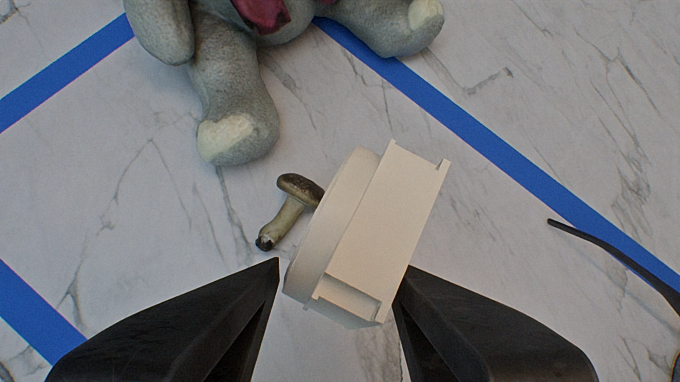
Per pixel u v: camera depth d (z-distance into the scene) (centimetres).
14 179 28.7
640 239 32.3
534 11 38.3
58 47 32.2
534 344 7.5
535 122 34.6
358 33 33.4
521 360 7.1
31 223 28.0
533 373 6.9
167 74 32.4
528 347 7.4
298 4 28.9
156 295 27.4
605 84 36.6
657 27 39.3
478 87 35.1
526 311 29.7
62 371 6.5
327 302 12.4
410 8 31.0
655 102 36.6
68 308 26.6
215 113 27.0
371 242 12.1
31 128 30.0
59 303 26.7
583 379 6.9
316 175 31.2
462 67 35.5
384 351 27.8
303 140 31.9
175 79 32.4
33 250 27.5
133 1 26.1
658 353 29.7
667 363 29.6
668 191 33.9
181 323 8.3
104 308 26.8
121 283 27.4
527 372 6.9
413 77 34.7
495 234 31.2
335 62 34.4
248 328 11.7
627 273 31.4
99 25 33.1
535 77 36.0
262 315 12.2
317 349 27.4
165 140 30.8
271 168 31.0
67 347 25.9
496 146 33.5
